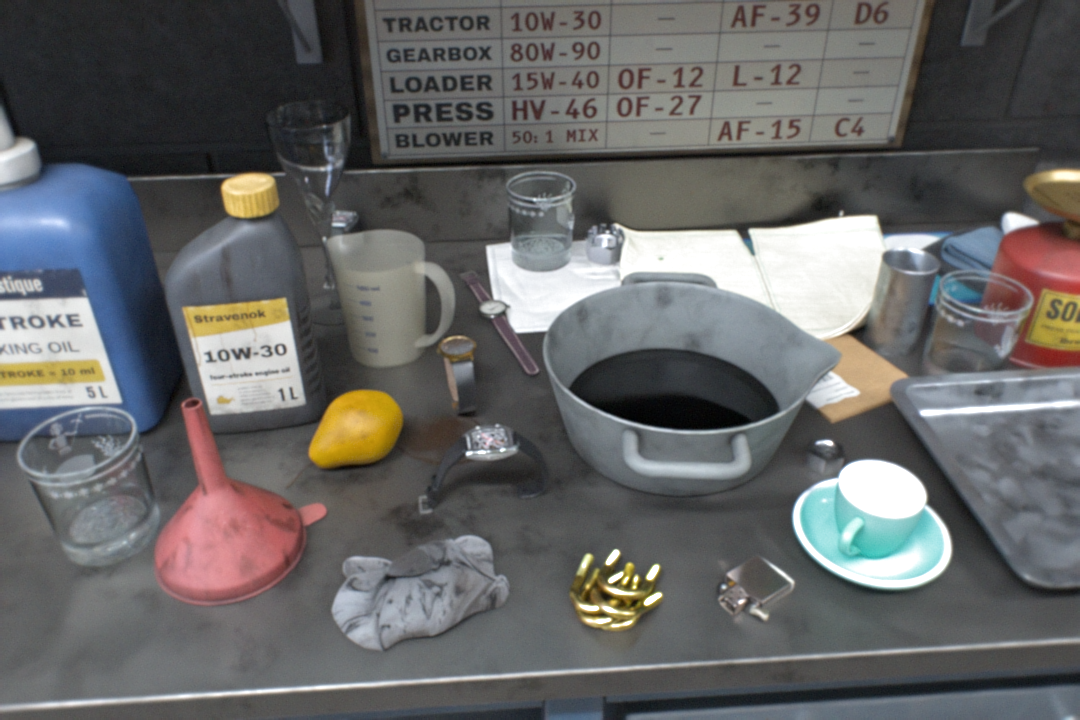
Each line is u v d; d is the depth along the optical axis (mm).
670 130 1099
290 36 1020
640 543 711
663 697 677
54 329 751
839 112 1101
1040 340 886
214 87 1045
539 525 729
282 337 779
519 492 758
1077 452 795
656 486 745
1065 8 1062
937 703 718
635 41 1036
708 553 702
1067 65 1101
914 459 793
